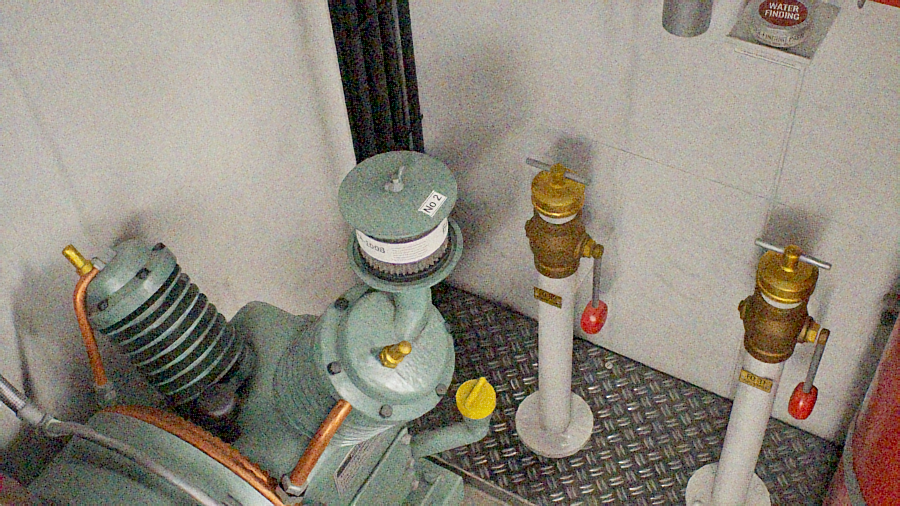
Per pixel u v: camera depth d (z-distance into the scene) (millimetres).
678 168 1773
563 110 1819
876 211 1621
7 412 1422
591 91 1755
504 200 2070
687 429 2097
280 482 1237
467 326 2296
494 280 2275
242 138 1668
